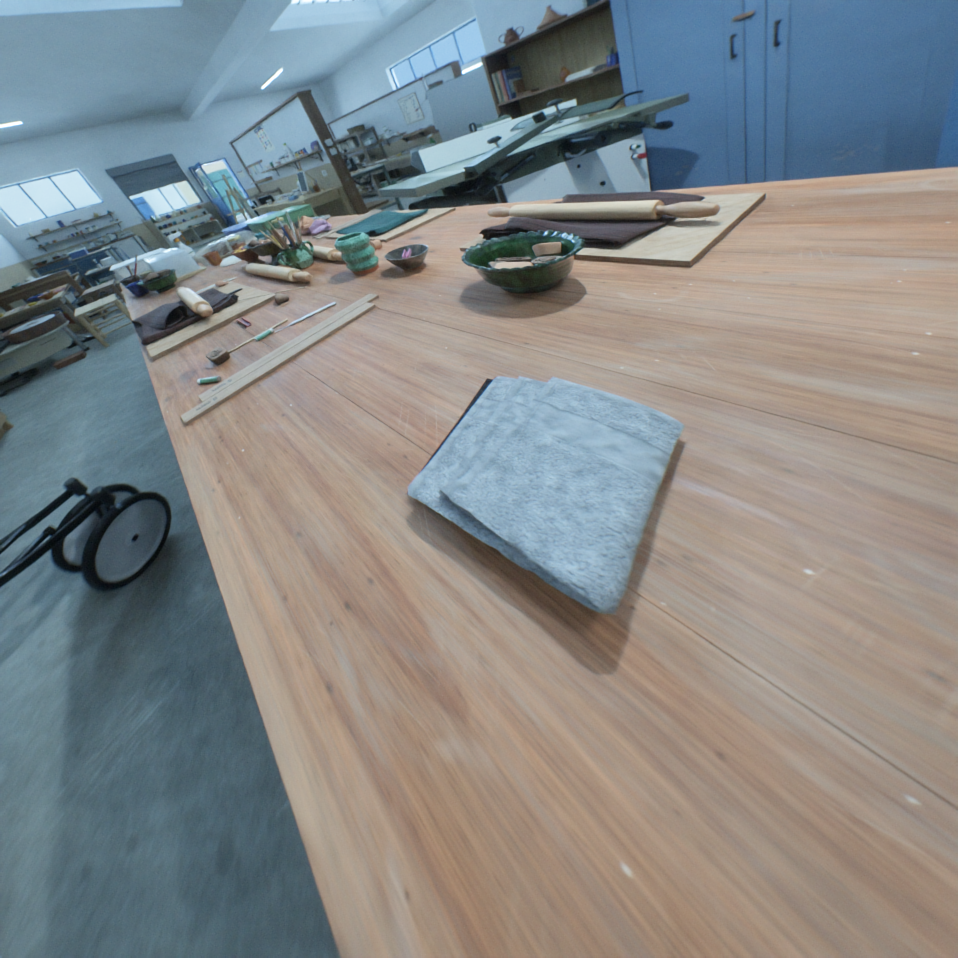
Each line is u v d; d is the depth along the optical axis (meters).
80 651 0.843
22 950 0.500
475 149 1.770
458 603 0.230
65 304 3.518
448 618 0.225
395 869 0.152
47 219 7.290
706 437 0.280
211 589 0.886
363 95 9.251
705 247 0.520
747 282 0.436
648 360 0.369
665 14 1.705
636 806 0.149
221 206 8.663
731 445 0.269
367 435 0.389
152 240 8.345
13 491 1.516
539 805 0.156
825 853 0.130
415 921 0.141
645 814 0.147
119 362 2.604
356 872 0.154
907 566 0.188
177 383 0.645
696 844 0.139
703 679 0.174
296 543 0.300
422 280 0.751
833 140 1.574
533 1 2.415
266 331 0.724
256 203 5.584
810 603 0.186
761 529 0.219
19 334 2.735
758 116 1.685
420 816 0.162
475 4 2.674
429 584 0.244
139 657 0.795
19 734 0.730
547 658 0.196
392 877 0.151
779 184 0.666
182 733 0.658
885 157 1.504
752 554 0.210
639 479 0.245
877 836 0.131
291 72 8.233
